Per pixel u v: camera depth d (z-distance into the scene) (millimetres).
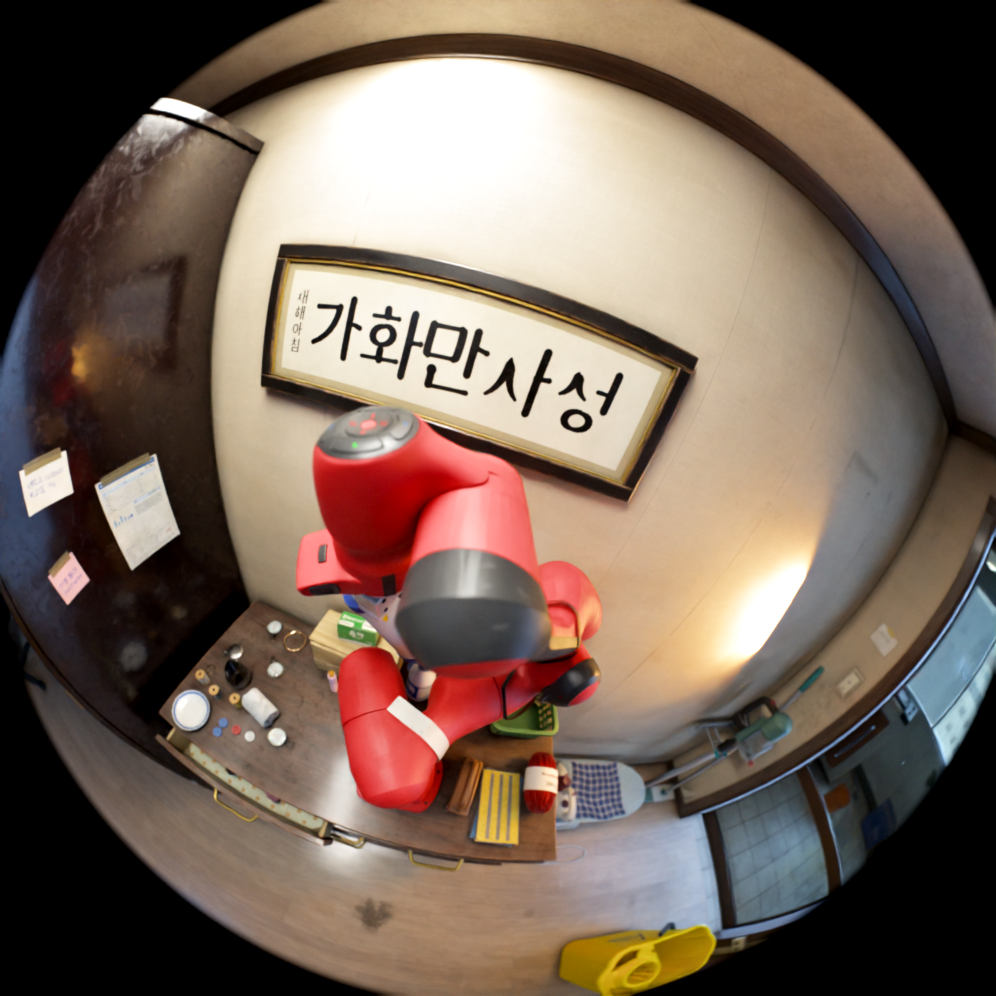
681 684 729
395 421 167
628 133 226
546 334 365
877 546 475
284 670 555
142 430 287
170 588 397
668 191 265
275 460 494
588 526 504
